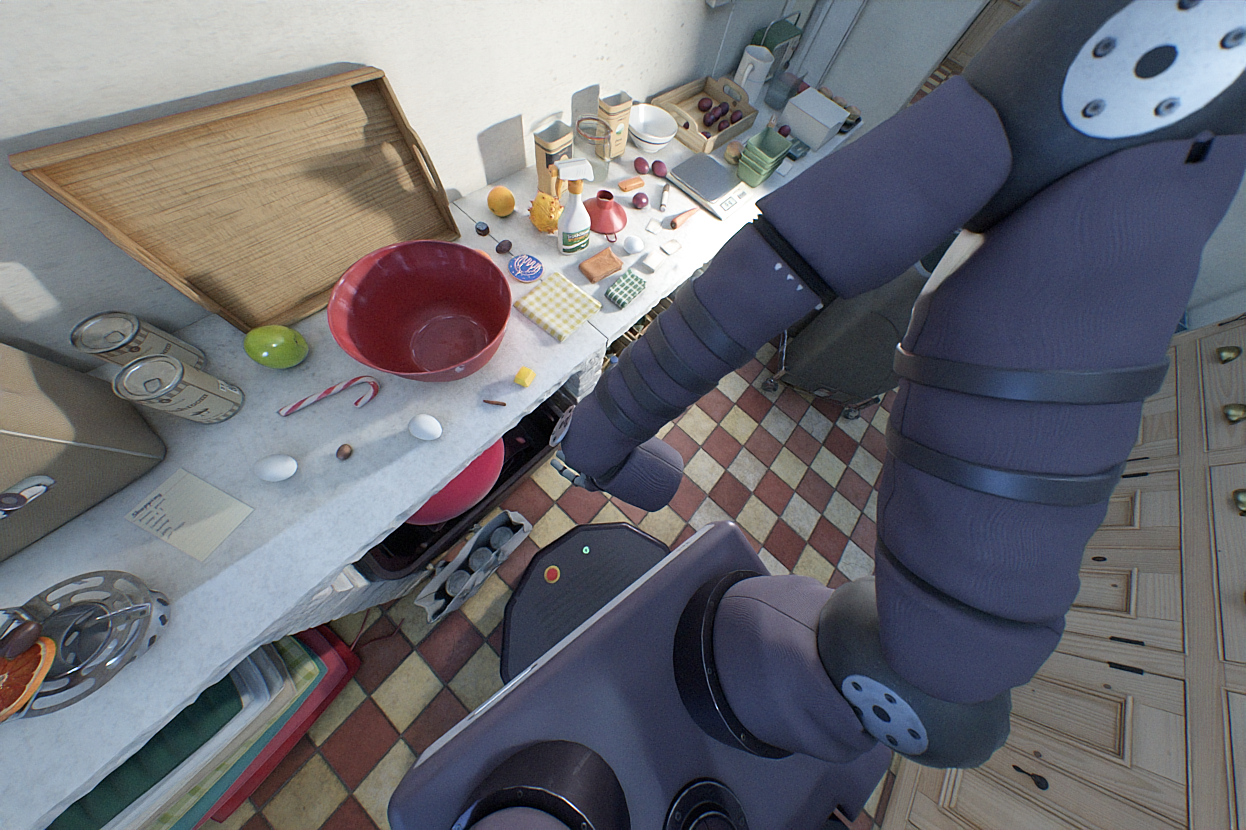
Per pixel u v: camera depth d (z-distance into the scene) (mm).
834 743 272
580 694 354
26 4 355
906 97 2122
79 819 605
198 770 755
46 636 418
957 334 166
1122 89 117
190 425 572
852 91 2261
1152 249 125
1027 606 178
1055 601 175
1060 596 175
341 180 629
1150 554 1098
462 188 867
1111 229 127
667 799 335
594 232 920
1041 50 126
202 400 536
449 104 715
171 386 493
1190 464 1178
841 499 1600
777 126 1326
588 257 882
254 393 609
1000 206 152
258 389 613
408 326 695
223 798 855
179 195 503
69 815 602
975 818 1004
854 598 270
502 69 747
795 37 1362
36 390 454
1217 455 1139
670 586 410
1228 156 117
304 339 634
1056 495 156
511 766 311
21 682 377
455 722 1052
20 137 399
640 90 1107
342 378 648
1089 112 121
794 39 1366
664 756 347
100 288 524
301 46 512
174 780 711
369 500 578
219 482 549
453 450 635
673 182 1055
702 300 219
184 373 507
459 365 546
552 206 825
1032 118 130
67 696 433
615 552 1094
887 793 1188
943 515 187
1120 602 1083
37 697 390
